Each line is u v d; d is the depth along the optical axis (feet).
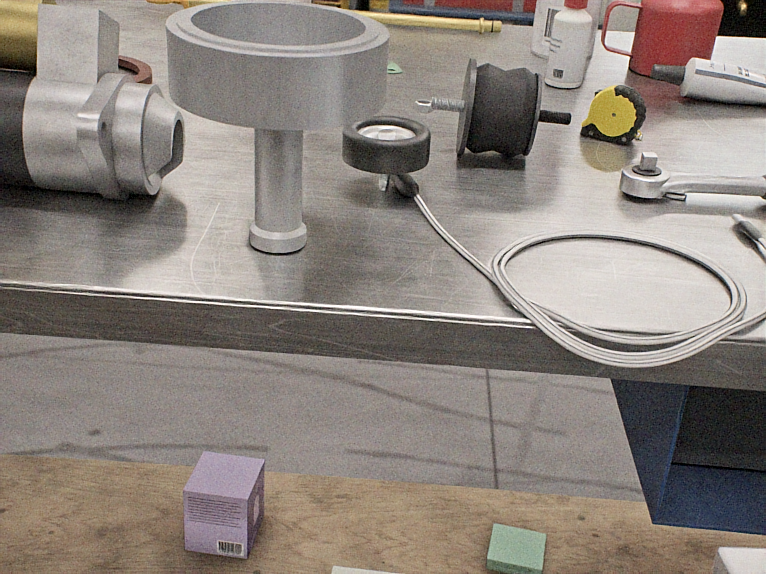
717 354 1.823
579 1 2.999
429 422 6.313
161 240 2.002
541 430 6.315
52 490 4.560
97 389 6.419
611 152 2.624
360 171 2.402
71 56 2.065
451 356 1.852
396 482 4.740
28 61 2.095
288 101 1.687
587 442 6.236
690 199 2.365
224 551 4.238
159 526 4.388
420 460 5.967
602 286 1.943
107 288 1.818
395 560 4.287
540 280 1.950
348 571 4.053
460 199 2.287
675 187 2.330
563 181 2.423
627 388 2.536
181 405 6.316
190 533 4.218
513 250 2.034
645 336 1.813
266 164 1.902
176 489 4.607
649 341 1.773
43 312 1.845
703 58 3.231
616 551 4.430
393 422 6.289
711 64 3.003
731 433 2.326
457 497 4.673
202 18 1.865
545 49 3.395
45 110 2.032
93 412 6.201
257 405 6.362
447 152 2.555
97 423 6.105
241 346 1.862
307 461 5.893
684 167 2.553
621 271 2.007
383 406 6.436
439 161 2.495
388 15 3.643
